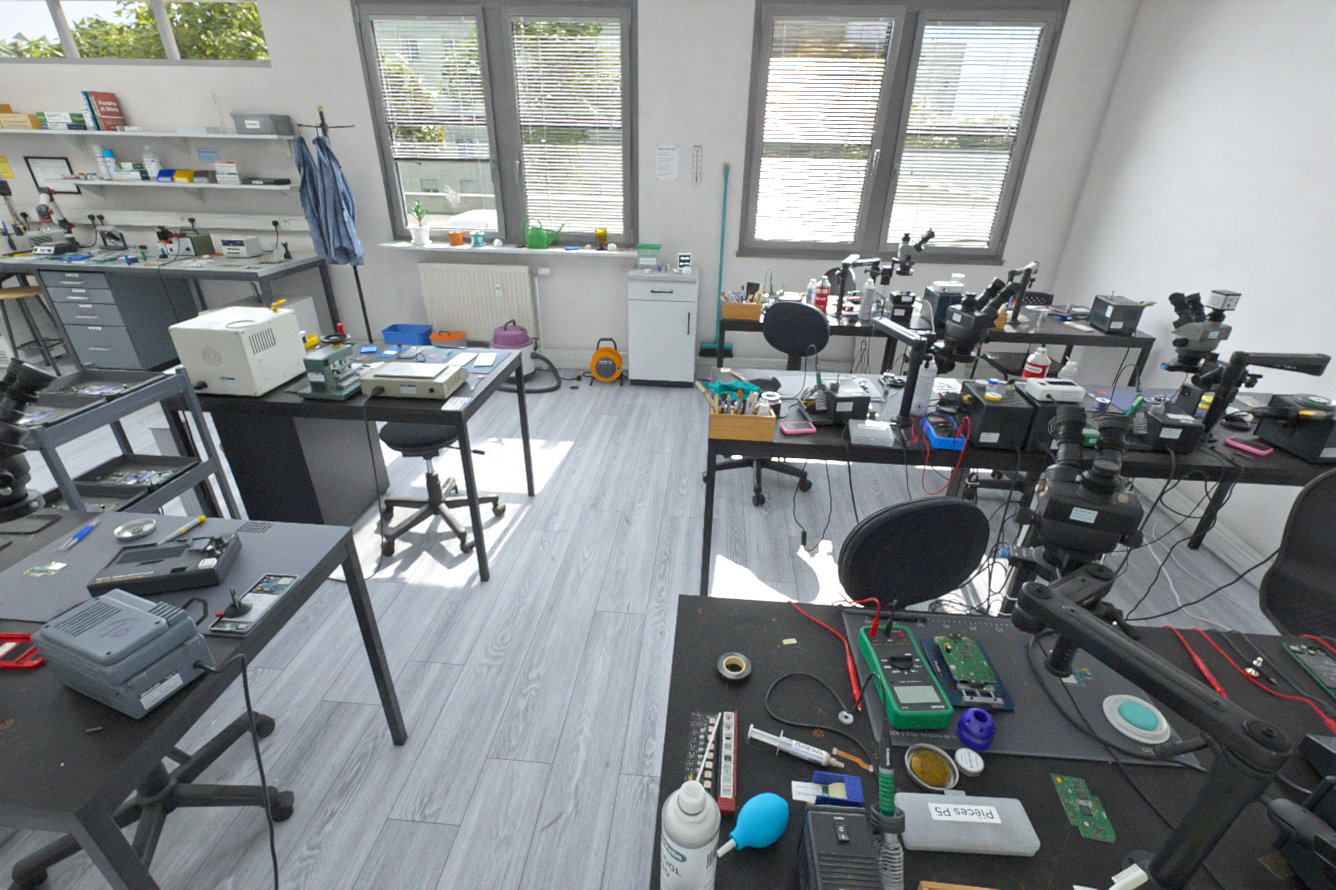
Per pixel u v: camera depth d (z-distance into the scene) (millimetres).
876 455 1840
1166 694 676
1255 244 2539
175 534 1338
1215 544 2605
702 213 4028
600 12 3545
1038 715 966
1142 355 3033
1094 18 3392
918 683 969
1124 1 3347
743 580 2382
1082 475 990
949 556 1299
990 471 3235
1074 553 1014
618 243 4160
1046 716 964
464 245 4143
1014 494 3023
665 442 3468
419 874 1407
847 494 2989
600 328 4448
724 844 780
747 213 4005
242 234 4339
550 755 1686
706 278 4221
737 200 3974
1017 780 868
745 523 2741
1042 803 838
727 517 2782
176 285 4312
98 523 1384
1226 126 2718
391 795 1574
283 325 2150
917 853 775
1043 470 1819
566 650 2035
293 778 1610
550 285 4331
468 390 2171
